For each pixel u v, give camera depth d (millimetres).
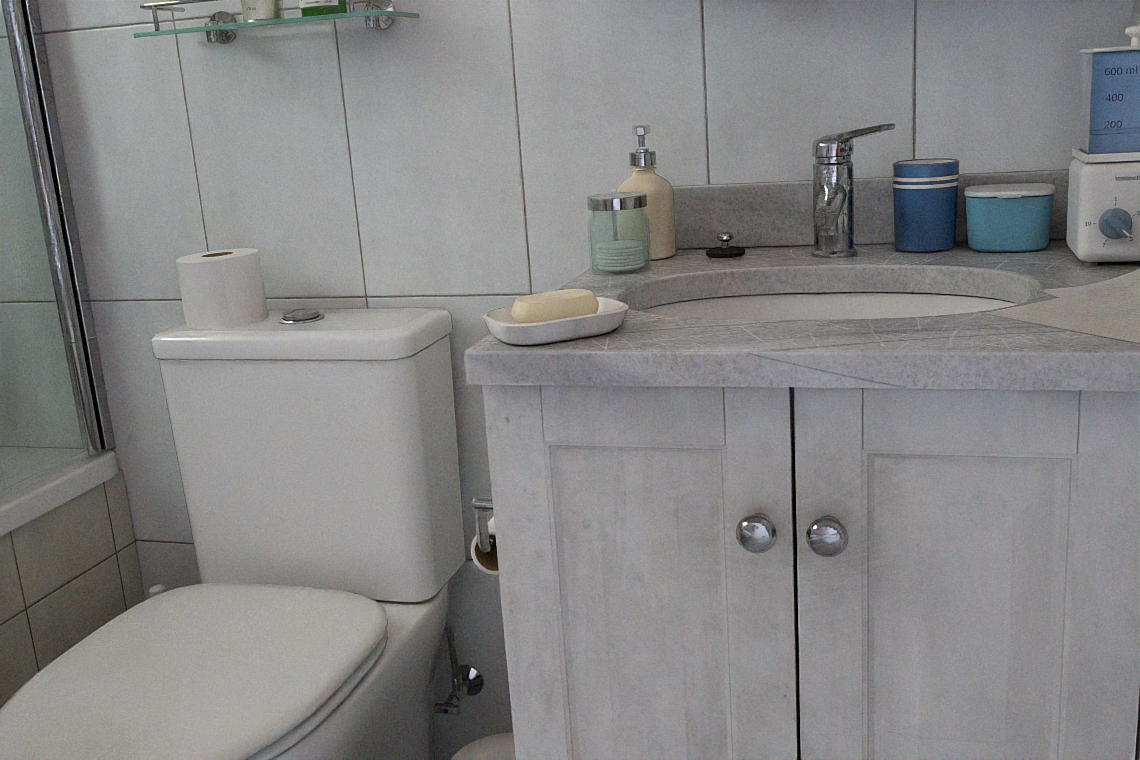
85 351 1759
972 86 1329
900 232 1313
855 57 1357
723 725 1044
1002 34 1306
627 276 1286
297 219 1624
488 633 1714
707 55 1405
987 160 1345
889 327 952
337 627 1372
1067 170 1306
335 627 1372
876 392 916
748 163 1425
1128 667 916
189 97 1622
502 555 1054
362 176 1578
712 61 1405
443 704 1666
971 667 955
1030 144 1327
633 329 1013
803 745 1017
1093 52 1100
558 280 1536
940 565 940
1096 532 896
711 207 1431
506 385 1008
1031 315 956
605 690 1063
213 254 1578
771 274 1279
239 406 1514
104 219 1716
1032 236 1248
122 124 1665
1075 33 1284
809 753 1017
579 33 1442
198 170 1649
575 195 1499
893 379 880
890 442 924
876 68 1353
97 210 1715
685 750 1054
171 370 1528
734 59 1397
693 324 1016
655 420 977
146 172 1674
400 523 1493
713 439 966
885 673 985
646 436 983
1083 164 1138
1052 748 959
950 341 891
